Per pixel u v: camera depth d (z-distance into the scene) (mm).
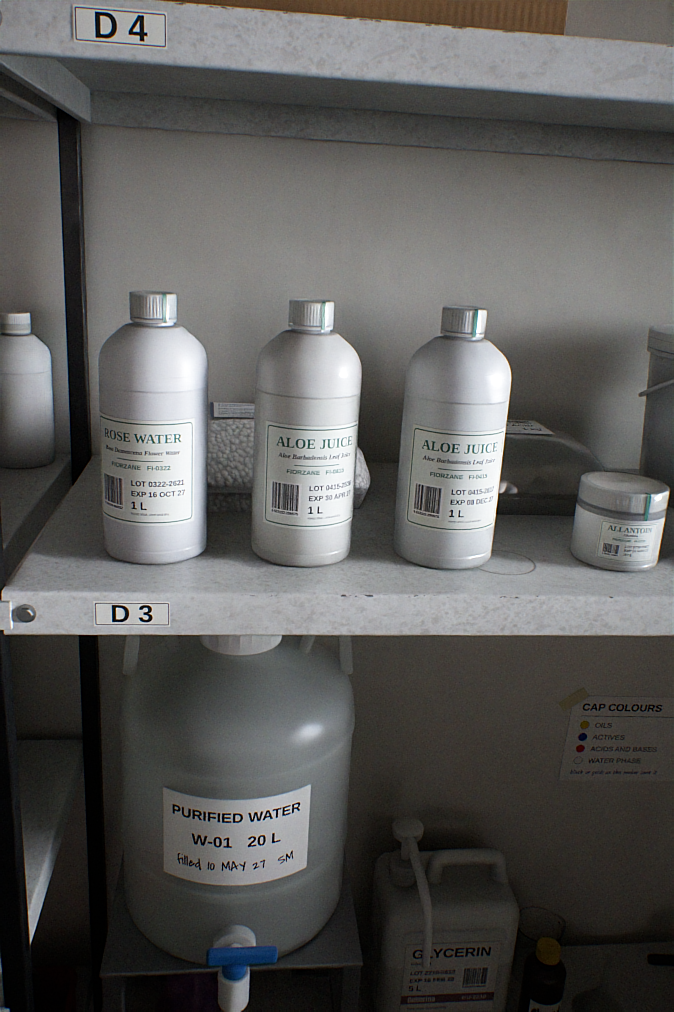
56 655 1172
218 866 926
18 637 1158
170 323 711
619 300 1103
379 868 1240
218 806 903
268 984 1294
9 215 997
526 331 1102
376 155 1019
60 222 1005
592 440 1158
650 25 1006
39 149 979
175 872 941
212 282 1043
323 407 705
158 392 689
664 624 738
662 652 1272
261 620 698
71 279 986
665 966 1367
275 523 739
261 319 1063
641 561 777
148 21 558
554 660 1257
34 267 1017
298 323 711
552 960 1197
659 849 1385
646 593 736
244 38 567
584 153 1010
